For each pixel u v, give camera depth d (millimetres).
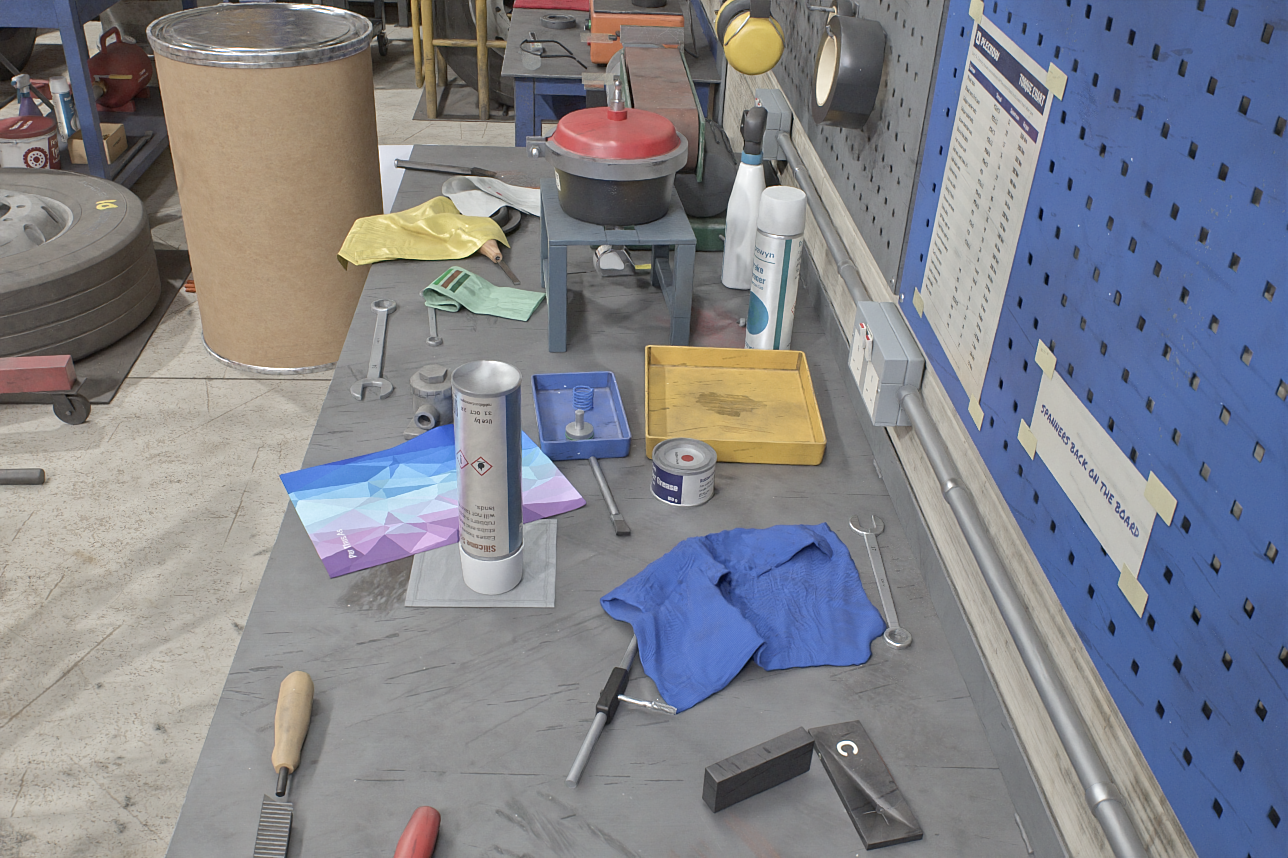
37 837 1996
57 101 4392
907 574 1263
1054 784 940
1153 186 738
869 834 957
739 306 1810
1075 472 846
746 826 968
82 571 2593
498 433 1095
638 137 1560
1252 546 629
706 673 1107
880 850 954
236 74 2921
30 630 2426
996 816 989
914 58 1248
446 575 1224
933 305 1175
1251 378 631
